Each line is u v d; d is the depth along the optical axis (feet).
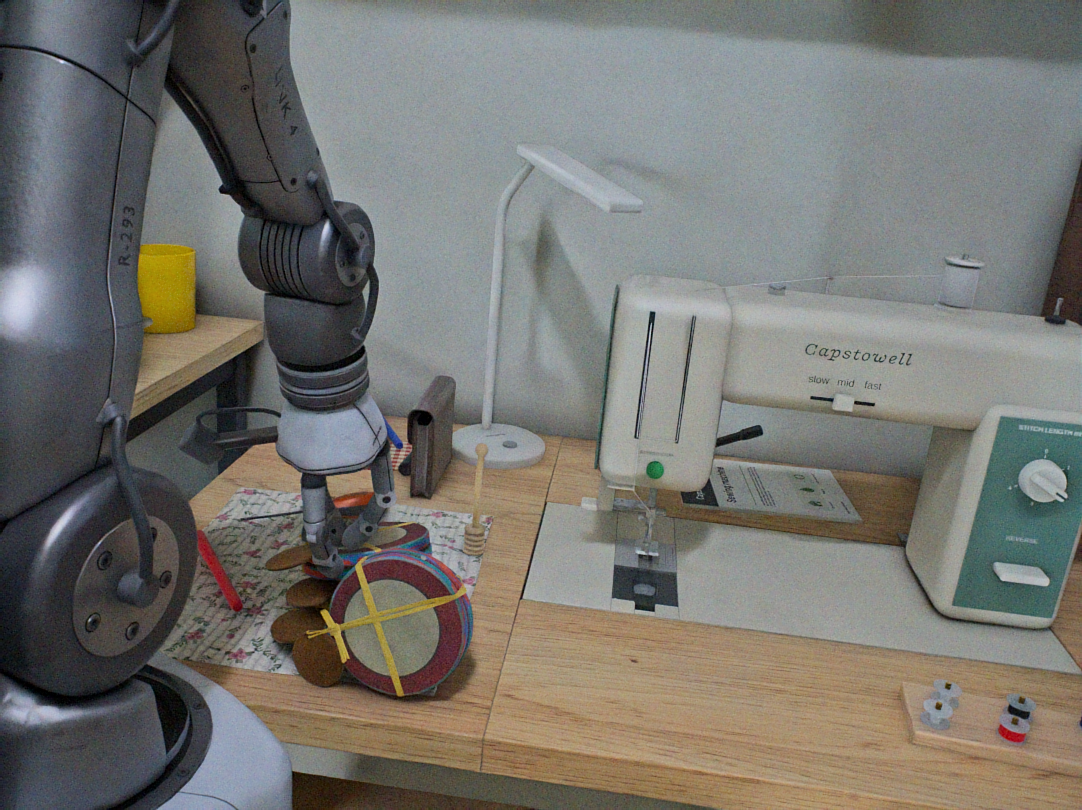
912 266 3.633
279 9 1.531
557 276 3.809
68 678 1.283
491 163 3.701
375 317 3.955
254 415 4.162
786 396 2.631
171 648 2.314
